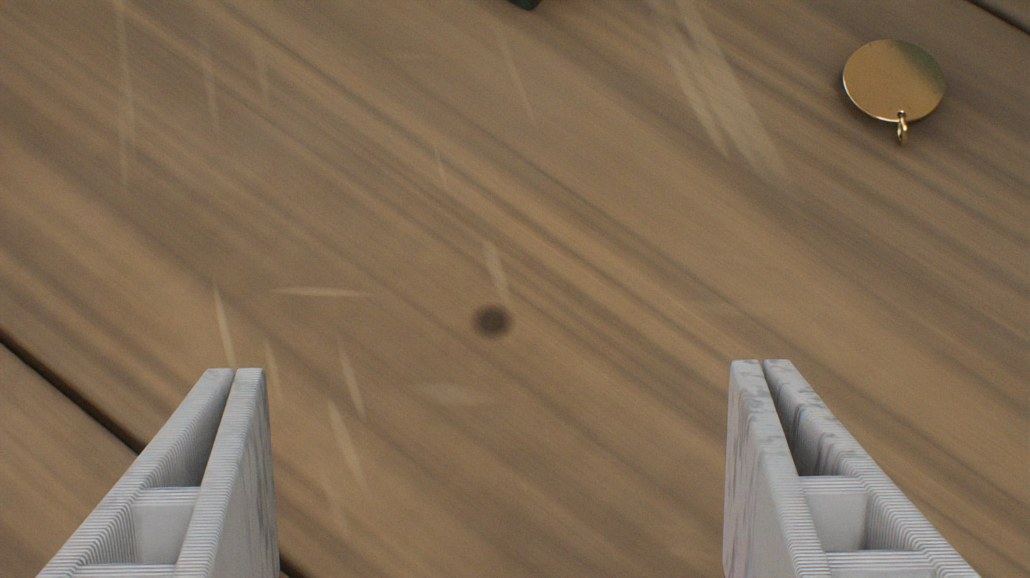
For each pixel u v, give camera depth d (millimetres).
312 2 316
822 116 303
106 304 281
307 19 313
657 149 299
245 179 295
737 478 126
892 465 267
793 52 310
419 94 305
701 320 280
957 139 300
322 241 288
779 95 305
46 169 295
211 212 291
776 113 303
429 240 288
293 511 262
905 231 290
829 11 315
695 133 300
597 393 273
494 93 305
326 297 282
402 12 314
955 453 268
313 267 285
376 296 282
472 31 312
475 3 316
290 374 275
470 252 287
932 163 297
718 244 288
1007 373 276
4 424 270
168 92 304
